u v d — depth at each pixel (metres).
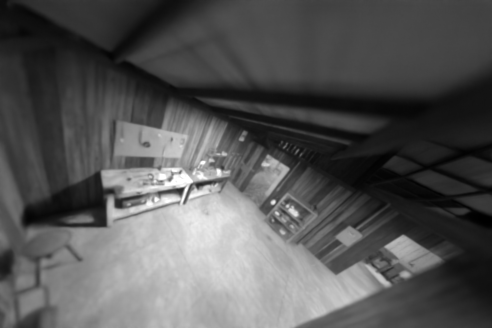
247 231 3.385
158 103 1.885
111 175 1.874
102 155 1.771
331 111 0.779
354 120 1.088
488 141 2.035
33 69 1.030
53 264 1.380
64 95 1.228
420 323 0.726
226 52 0.765
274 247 3.334
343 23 0.403
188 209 3.077
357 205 3.171
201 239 2.557
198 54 0.888
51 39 0.988
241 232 3.250
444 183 2.860
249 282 2.261
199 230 2.717
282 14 0.451
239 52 0.726
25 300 1.118
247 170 4.829
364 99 0.682
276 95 0.994
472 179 2.471
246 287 2.164
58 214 1.781
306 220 3.633
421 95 0.570
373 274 4.455
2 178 1.107
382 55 0.458
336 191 3.219
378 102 0.649
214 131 3.112
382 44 0.422
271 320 1.909
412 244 4.397
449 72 0.428
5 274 1.056
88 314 1.223
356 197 3.181
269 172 10.621
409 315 0.788
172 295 1.647
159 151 2.359
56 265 1.385
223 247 2.635
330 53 0.530
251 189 5.893
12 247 1.185
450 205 3.097
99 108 1.467
